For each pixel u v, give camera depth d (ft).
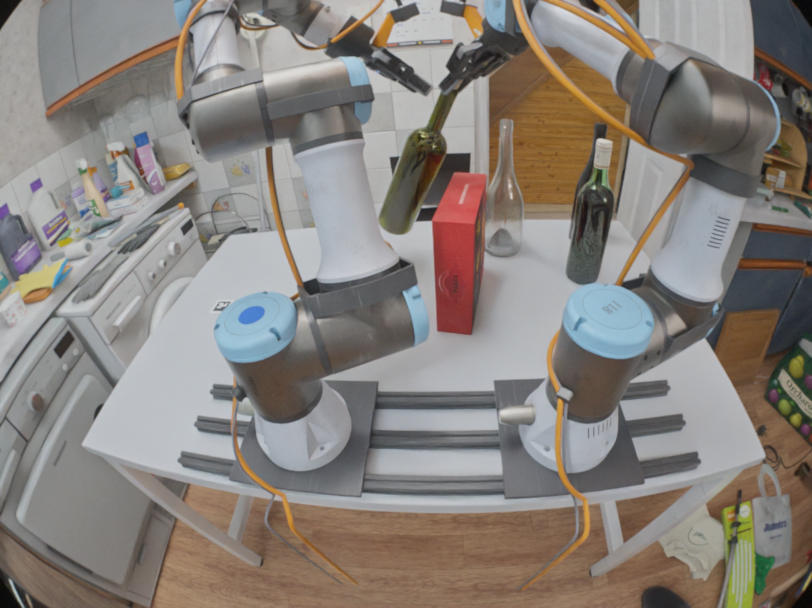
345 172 1.094
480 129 4.529
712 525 2.782
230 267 2.945
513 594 2.879
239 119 0.930
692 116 0.568
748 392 4.152
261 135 0.999
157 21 2.609
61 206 3.681
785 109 3.420
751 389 4.176
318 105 0.986
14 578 1.796
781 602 1.252
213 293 2.659
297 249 3.058
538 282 2.423
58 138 3.404
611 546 2.556
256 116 0.946
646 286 1.169
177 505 2.193
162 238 3.491
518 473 1.330
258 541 3.473
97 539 2.179
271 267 2.869
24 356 2.005
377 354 1.278
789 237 3.027
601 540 3.152
